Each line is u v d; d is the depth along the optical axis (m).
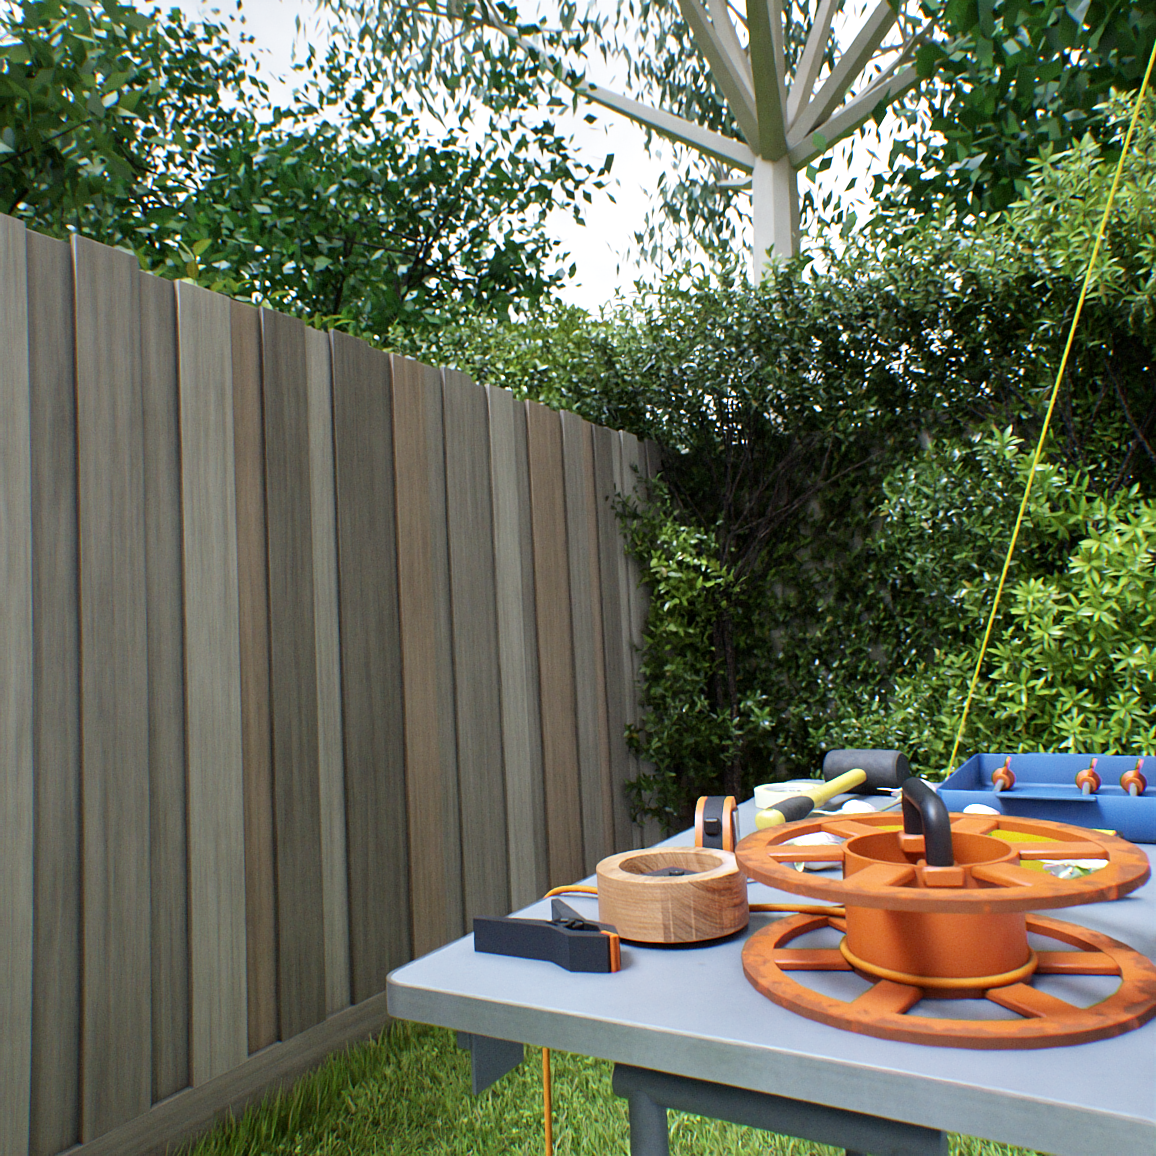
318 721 2.154
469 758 2.596
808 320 3.807
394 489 2.440
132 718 1.750
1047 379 3.239
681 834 1.065
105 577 1.728
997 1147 1.713
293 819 2.052
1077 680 2.802
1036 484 2.875
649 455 3.739
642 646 3.493
